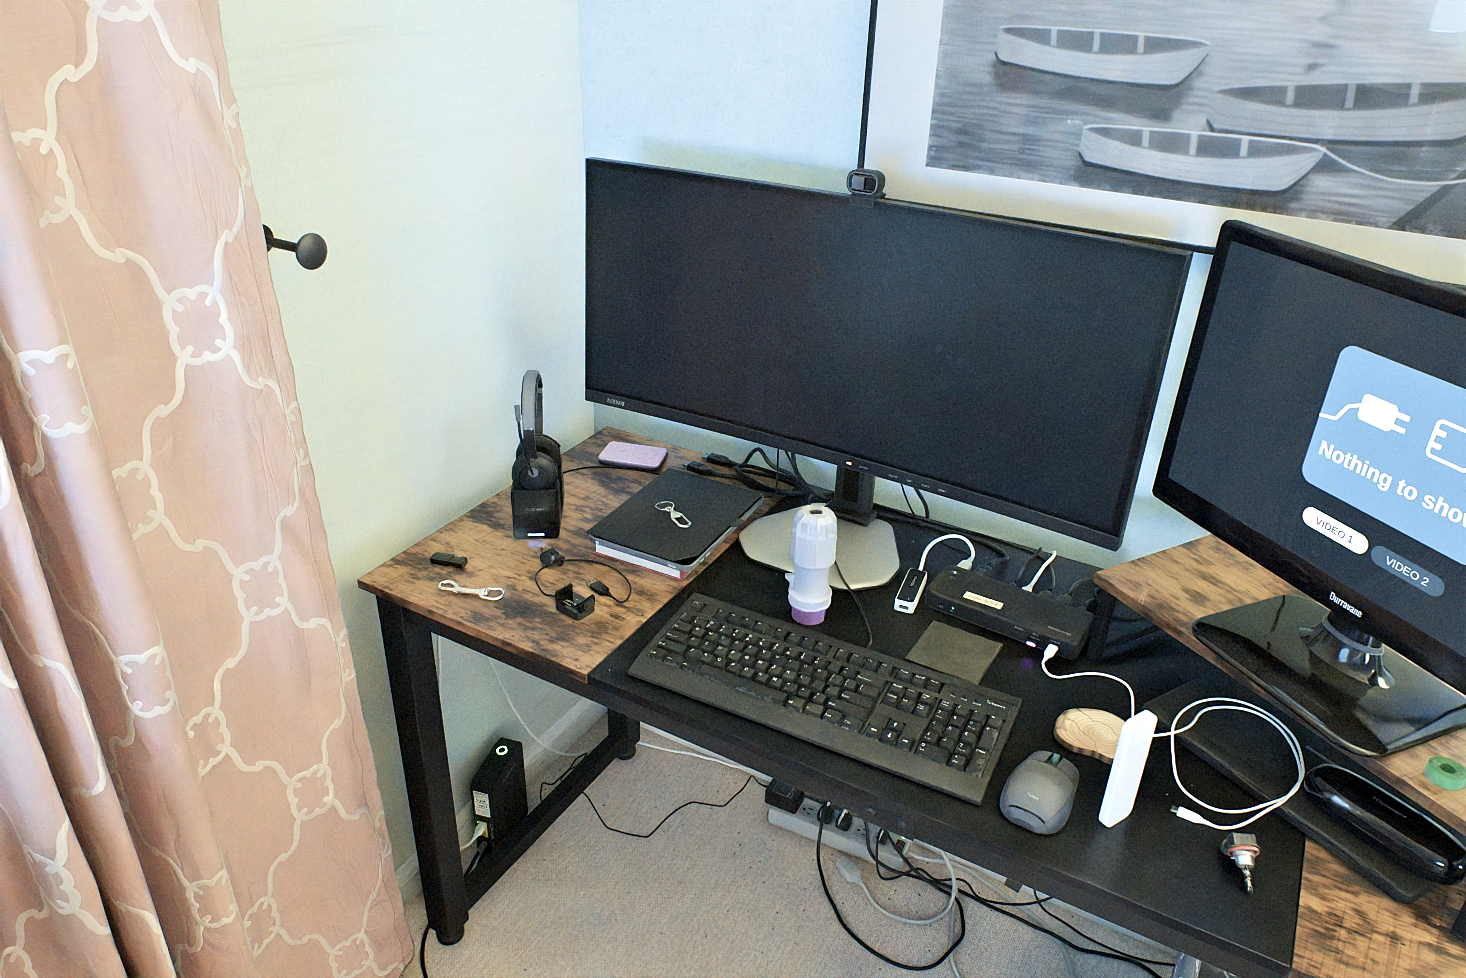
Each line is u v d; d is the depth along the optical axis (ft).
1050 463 4.299
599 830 6.727
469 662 6.186
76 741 3.500
